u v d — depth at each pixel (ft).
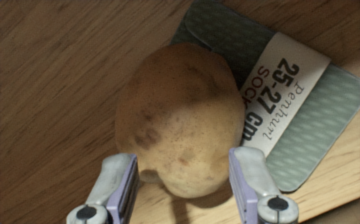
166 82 0.555
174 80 0.553
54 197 1.065
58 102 1.021
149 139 0.553
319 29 0.726
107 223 0.343
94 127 0.979
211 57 0.609
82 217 0.332
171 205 0.907
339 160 0.737
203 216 0.874
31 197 1.103
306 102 0.681
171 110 0.542
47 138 1.052
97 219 0.331
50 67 1.020
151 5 0.872
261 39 0.702
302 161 0.692
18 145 1.103
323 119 0.671
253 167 0.399
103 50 0.942
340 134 0.711
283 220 0.315
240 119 0.602
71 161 1.024
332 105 0.663
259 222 0.332
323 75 0.665
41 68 1.034
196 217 0.882
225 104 0.571
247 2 0.779
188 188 0.592
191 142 0.543
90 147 0.992
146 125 0.555
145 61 0.614
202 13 0.745
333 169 0.743
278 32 0.706
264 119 0.707
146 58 0.624
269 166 0.718
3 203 1.157
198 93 0.549
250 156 0.421
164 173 0.576
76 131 1.006
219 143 0.561
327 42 0.723
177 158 0.551
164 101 0.546
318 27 0.727
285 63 0.681
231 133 0.577
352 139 0.723
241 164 0.410
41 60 1.031
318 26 0.727
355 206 3.296
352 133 0.722
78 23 0.965
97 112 0.970
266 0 0.762
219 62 0.650
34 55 1.039
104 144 0.972
